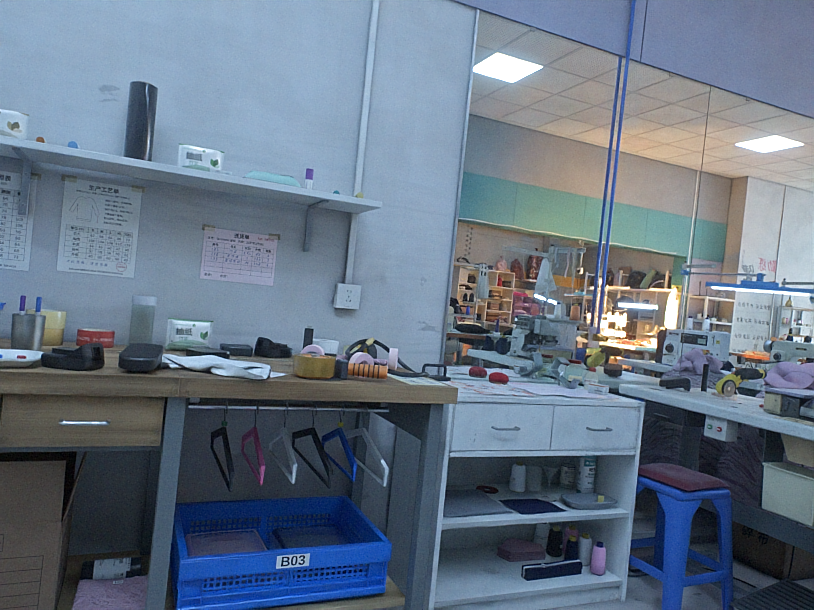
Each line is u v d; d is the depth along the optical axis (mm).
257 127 2056
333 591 1717
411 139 2285
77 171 1849
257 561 1619
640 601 2289
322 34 2130
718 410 2209
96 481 1912
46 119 1811
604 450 2201
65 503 1747
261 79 2054
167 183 1951
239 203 2044
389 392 1602
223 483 2069
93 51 1851
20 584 1430
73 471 1755
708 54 2859
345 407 1842
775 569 2648
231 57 2012
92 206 1868
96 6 1849
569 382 2475
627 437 2241
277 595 1662
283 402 2062
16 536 1422
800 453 1991
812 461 1960
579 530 2499
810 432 1913
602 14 2601
